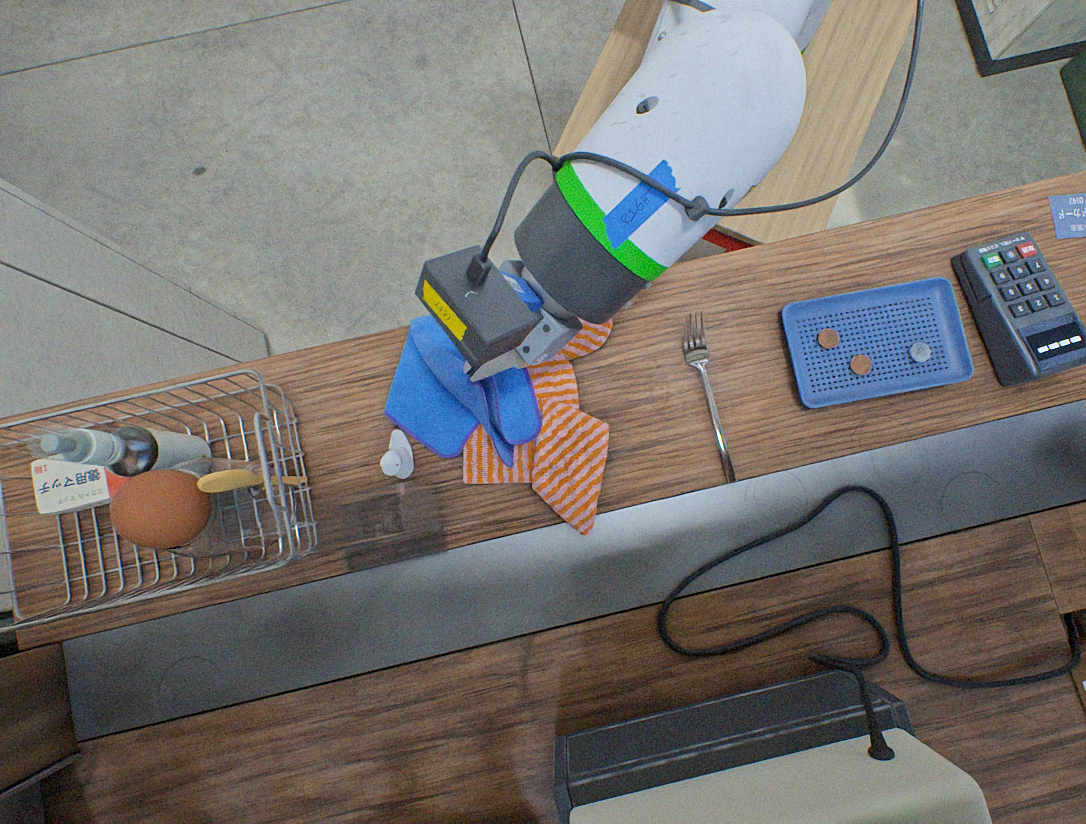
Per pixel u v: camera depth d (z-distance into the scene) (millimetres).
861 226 589
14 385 708
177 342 1062
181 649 546
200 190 1548
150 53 1591
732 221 717
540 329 389
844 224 1533
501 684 544
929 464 563
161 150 1561
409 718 541
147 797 534
